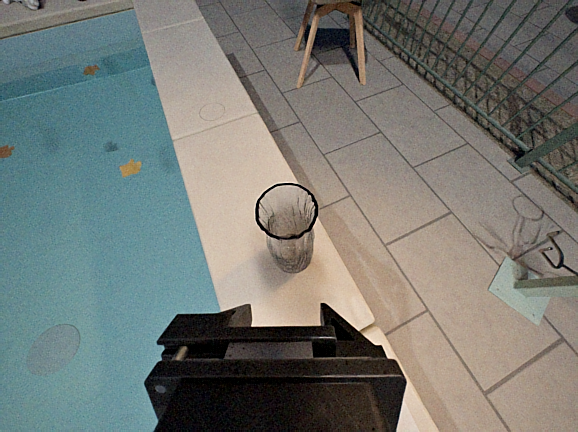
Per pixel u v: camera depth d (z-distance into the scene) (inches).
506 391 27.57
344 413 2.68
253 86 55.13
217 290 14.40
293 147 45.99
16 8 32.78
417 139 46.18
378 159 44.12
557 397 27.21
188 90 23.46
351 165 43.58
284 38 64.43
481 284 33.22
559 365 28.62
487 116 44.37
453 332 30.54
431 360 29.21
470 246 35.83
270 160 19.01
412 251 35.68
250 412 2.72
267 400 2.85
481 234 36.68
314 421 2.61
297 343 3.64
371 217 38.55
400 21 67.27
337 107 51.00
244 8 73.06
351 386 2.99
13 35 32.11
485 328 30.66
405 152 44.72
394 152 44.84
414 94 52.49
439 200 39.75
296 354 3.44
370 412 2.69
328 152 45.27
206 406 2.80
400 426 11.23
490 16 67.19
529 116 48.45
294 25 67.50
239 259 15.25
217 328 3.89
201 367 3.18
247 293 14.25
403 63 57.94
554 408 26.76
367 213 38.91
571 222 37.25
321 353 3.76
